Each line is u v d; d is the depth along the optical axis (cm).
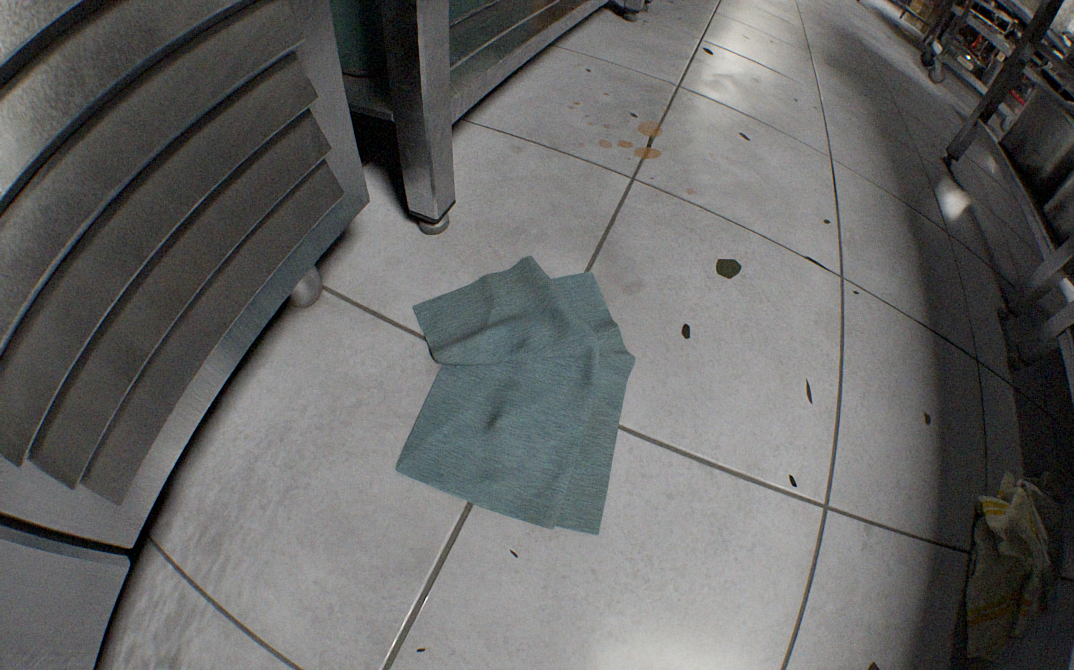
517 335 41.2
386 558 30.9
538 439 37.5
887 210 66.1
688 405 41.5
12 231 6.8
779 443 40.3
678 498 36.6
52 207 8.4
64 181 8.7
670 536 34.7
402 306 43.2
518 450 36.8
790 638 29.8
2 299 6.8
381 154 54.7
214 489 30.6
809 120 78.2
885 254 58.9
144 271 14.7
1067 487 39.2
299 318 40.9
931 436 42.5
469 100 40.5
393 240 47.4
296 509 31.5
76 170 9.0
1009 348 53.9
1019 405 47.3
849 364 46.5
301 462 33.7
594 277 47.7
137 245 13.3
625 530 34.7
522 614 30.1
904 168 77.8
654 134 64.0
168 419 17.7
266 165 20.0
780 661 28.6
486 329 41.2
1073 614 25.0
